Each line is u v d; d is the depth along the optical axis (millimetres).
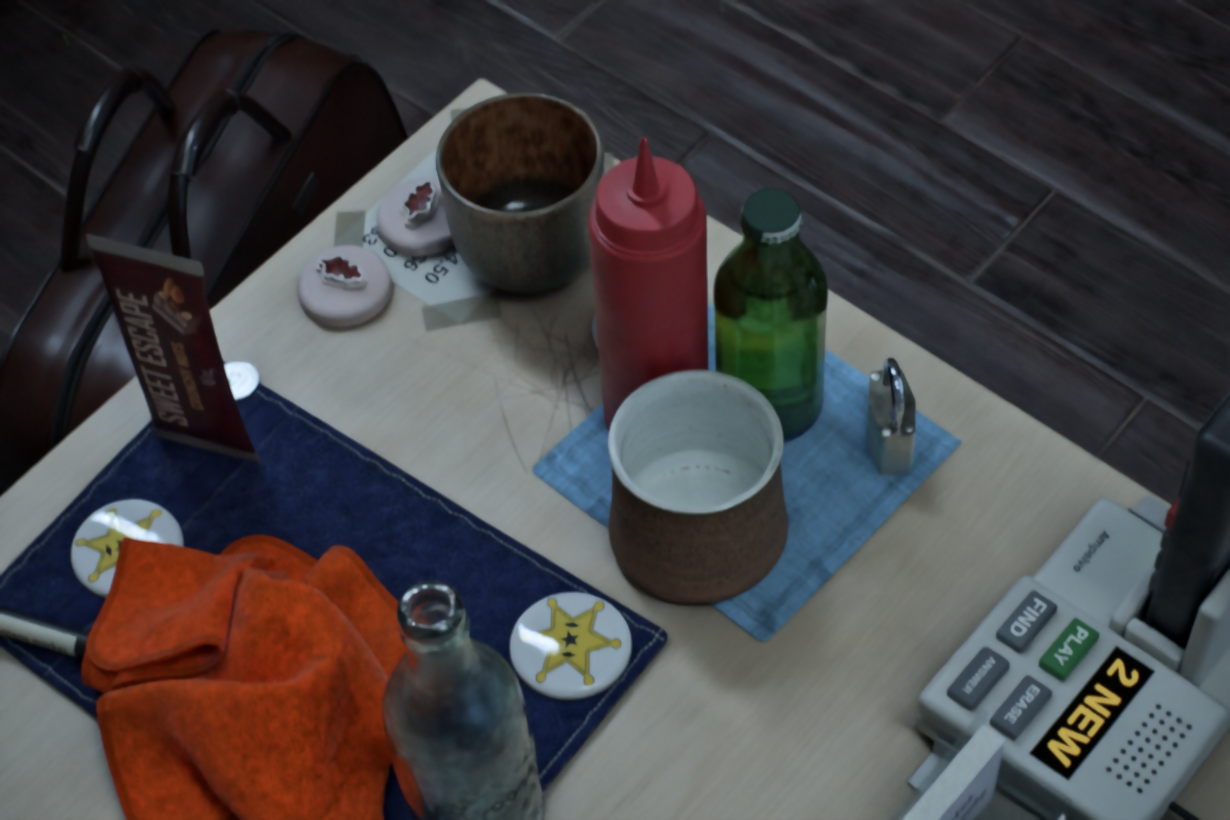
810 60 2570
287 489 1158
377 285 1222
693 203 1035
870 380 1143
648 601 1117
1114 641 1051
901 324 2353
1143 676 1039
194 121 2011
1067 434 2266
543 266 1189
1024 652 1050
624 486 1060
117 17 2661
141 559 1122
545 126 1216
